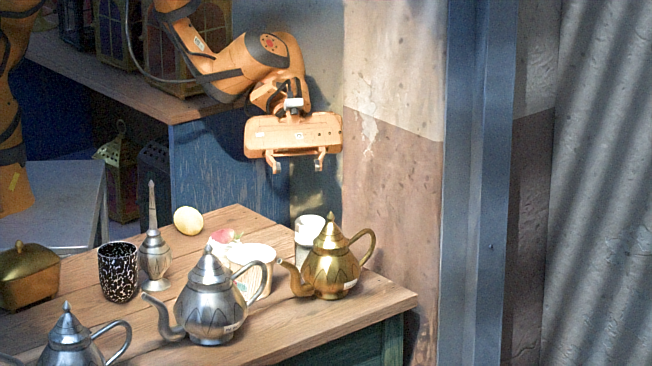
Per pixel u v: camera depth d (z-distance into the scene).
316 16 3.384
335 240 2.772
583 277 2.947
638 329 2.870
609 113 2.791
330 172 3.488
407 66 2.732
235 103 3.418
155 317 2.746
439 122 2.711
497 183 2.698
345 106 2.898
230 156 3.468
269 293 2.823
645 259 2.812
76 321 2.451
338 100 3.399
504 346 3.018
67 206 3.234
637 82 2.722
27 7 3.029
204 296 2.603
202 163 3.420
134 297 2.818
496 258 2.760
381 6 2.746
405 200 2.830
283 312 2.763
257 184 3.548
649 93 2.707
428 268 2.828
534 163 2.907
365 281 2.880
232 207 3.203
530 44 2.796
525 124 2.855
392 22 2.733
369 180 2.898
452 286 2.849
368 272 2.916
